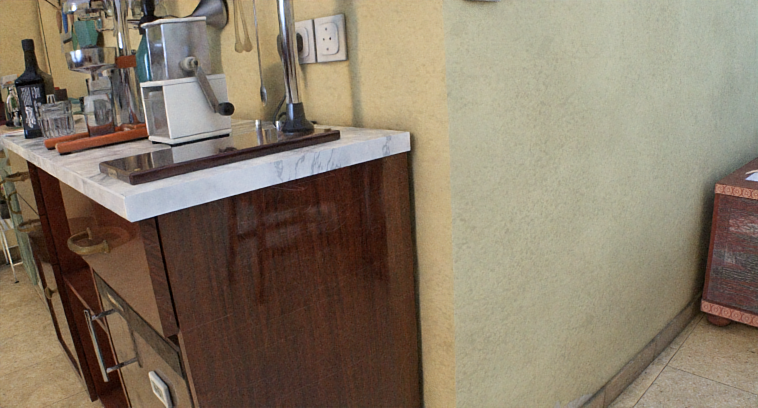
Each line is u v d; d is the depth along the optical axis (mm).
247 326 715
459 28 793
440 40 782
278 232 726
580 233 1140
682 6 1334
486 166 888
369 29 884
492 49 850
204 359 676
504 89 886
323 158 749
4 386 1685
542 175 1002
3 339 2019
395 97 880
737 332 1693
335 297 816
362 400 895
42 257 1478
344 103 979
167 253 621
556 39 962
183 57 898
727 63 1654
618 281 1321
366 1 873
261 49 1141
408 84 851
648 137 1299
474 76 832
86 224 834
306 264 768
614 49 1114
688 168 1535
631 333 1452
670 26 1297
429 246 907
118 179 657
